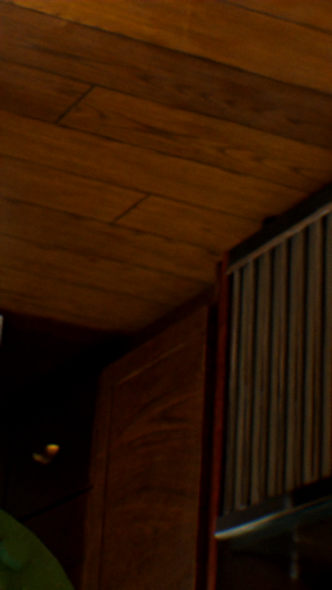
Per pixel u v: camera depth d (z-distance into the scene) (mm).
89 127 2817
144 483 3313
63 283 3480
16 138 2883
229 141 2812
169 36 2516
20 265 3413
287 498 2643
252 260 2972
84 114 2776
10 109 2786
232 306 2998
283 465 2709
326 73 2570
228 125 2760
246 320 2960
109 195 3058
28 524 3822
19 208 3153
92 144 2875
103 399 3595
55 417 3830
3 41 2581
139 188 3018
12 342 3848
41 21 2514
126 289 3475
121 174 2972
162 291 3464
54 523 3679
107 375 3607
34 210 3154
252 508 2740
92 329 3715
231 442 2881
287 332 2809
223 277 3060
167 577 3118
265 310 2877
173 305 3531
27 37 2562
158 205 3077
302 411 2695
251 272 2962
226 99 2679
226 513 2829
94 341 3785
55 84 2691
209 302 3392
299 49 2512
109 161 2929
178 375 3289
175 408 3265
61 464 3726
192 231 3169
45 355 3908
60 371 4003
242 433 2870
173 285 3428
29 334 3787
